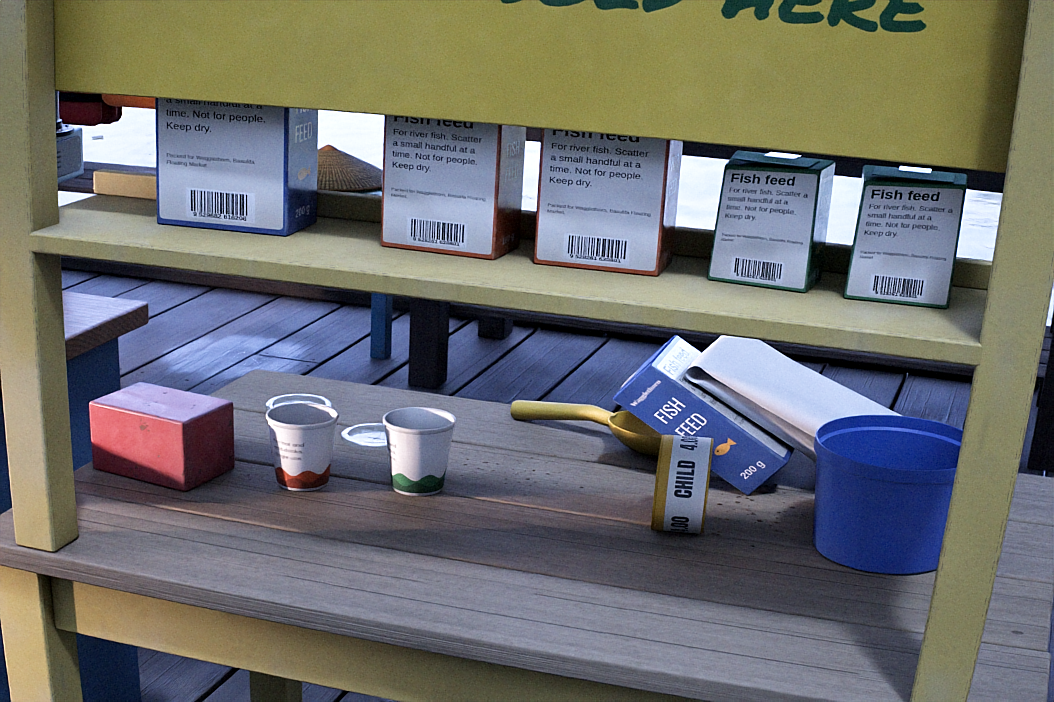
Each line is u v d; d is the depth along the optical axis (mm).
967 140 931
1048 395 3339
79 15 1083
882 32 924
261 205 1121
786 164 1006
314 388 1624
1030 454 3396
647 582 1214
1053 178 888
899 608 1182
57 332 1168
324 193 1183
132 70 1085
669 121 983
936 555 1237
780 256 1027
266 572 1203
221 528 1278
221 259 1073
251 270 1069
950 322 977
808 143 961
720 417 1368
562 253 1067
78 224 1142
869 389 3914
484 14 995
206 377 3804
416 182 1080
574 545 1276
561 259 1068
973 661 1008
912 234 994
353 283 1049
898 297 1010
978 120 925
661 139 1021
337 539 1273
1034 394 3923
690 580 1220
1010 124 920
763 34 946
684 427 1381
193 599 1181
